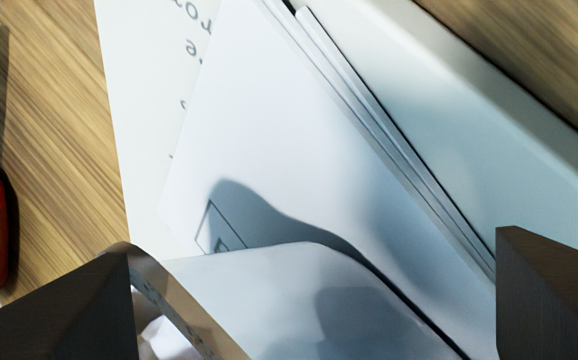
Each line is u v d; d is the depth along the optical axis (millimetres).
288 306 284
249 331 277
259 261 292
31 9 425
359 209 295
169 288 274
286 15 283
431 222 275
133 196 411
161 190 392
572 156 246
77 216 490
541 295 105
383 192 284
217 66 312
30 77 456
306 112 292
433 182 277
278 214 327
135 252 282
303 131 297
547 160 247
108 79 381
